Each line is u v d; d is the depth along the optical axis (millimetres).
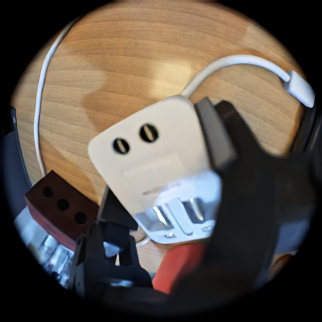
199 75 72
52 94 93
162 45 70
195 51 70
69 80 86
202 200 71
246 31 55
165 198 63
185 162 54
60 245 2440
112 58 77
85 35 68
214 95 80
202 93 81
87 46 73
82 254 58
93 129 102
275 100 72
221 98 80
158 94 85
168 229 75
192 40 66
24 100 98
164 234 76
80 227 107
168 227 76
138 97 88
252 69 67
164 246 158
